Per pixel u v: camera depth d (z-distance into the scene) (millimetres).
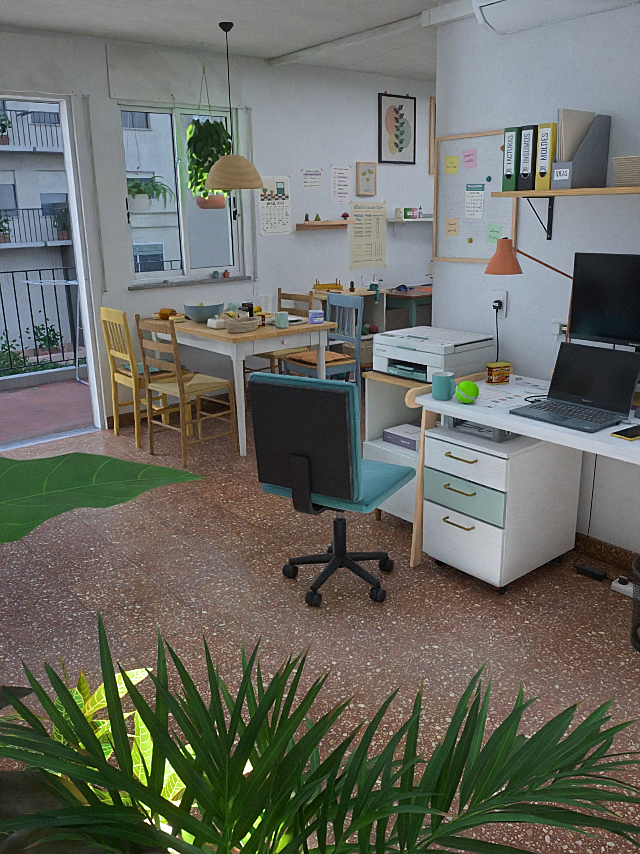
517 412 2478
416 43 4841
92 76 4471
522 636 2480
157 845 846
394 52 5105
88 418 5324
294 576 2916
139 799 835
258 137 5321
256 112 5266
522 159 2686
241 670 2332
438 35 3114
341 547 2823
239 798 871
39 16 3943
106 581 2925
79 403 5764
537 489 2698
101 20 4071
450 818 1737
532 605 2674
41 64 4253
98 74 4492
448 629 2535
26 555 3165
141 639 2516
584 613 2610
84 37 4390
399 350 3094
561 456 2760
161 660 931
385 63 5482
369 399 3294
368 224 6184
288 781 849
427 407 2798
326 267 5990
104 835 798
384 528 3360
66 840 827
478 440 2676
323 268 5972
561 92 2727
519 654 2380
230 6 3876
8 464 557
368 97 5898
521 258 3017
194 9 3913
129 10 3892
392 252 6435
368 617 2623
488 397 2725
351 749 1974
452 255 3290
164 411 4689
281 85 5352
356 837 1690
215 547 3206
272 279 5668
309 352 5023
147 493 3851
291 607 2702
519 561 2723
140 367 4664
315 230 5837
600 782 928
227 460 4342
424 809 729
